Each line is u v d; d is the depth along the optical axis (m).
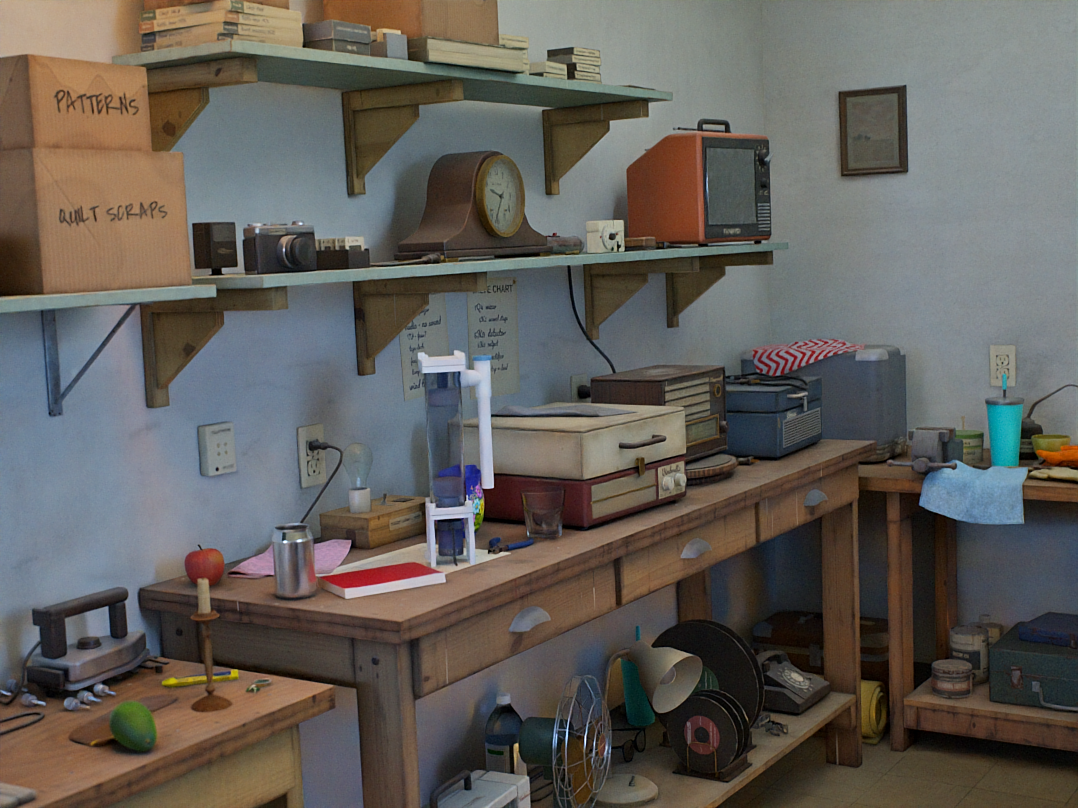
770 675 3.882
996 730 3.948
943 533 4.361
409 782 2.364
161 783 2.040
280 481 2.871
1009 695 3.990
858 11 4.450
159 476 2.615
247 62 2.388
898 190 4.449
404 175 3.164
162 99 2.491
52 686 2.281
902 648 4.063
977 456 4.139
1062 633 3.981
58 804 1.867
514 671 3.562
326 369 2.974
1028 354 4.301
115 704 2.250
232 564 2.730
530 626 2.567
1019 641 4.055
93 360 2.359
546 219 3.628
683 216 3.663
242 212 2.768
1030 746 4.100
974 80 4.292
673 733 3.451
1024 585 4.386
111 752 2.033
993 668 4.004
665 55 4.105
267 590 2.510
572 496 2.895
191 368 2.672
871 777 3.921
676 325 4.157
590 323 3.779
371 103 2.951
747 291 4.578
